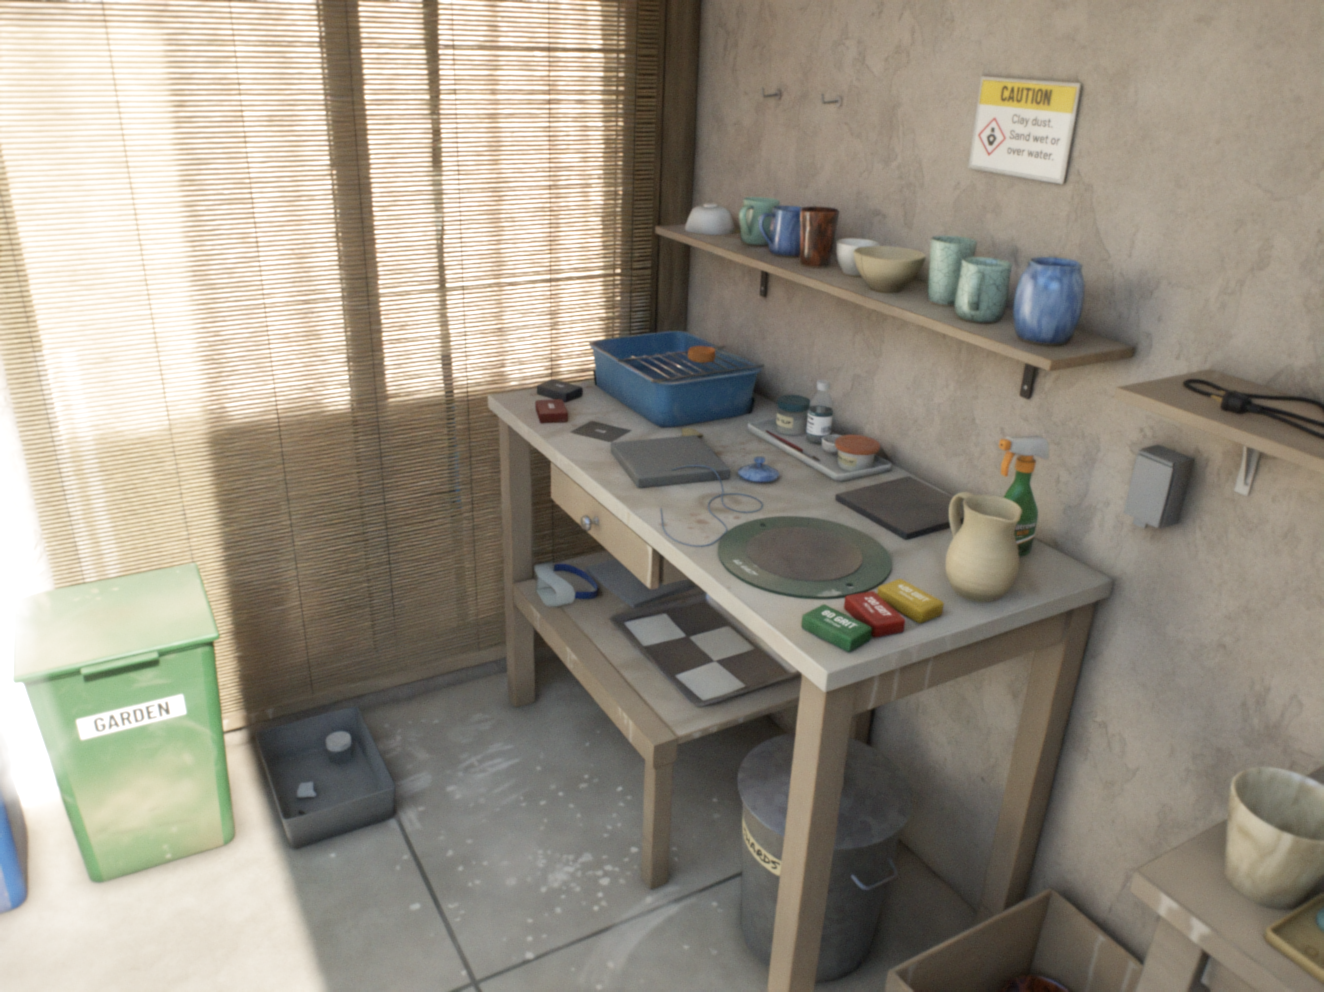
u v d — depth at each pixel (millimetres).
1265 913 1144
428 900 2213
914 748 2328
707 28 2546
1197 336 1558
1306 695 1503
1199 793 1692
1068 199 1718
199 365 2264
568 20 2388
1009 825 2002
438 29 2251
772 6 2309
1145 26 1541
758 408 2520
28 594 2285
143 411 2404
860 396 2281
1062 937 1971
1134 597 1741
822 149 2247
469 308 2744
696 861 2348
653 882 2256
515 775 2599
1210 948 1128
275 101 2145
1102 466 1752
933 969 1857
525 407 2469
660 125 2618
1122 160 1617
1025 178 1787
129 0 2163
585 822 2453
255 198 2195
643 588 2674
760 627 1612
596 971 2059
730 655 2405
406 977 2029
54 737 2027
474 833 2405
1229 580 1581
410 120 2296
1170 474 1583
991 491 1987
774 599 1664
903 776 2049
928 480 2137
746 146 2490
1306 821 1183
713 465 2110
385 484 2642
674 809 2505
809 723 1573
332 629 2669
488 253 2502
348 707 2798
